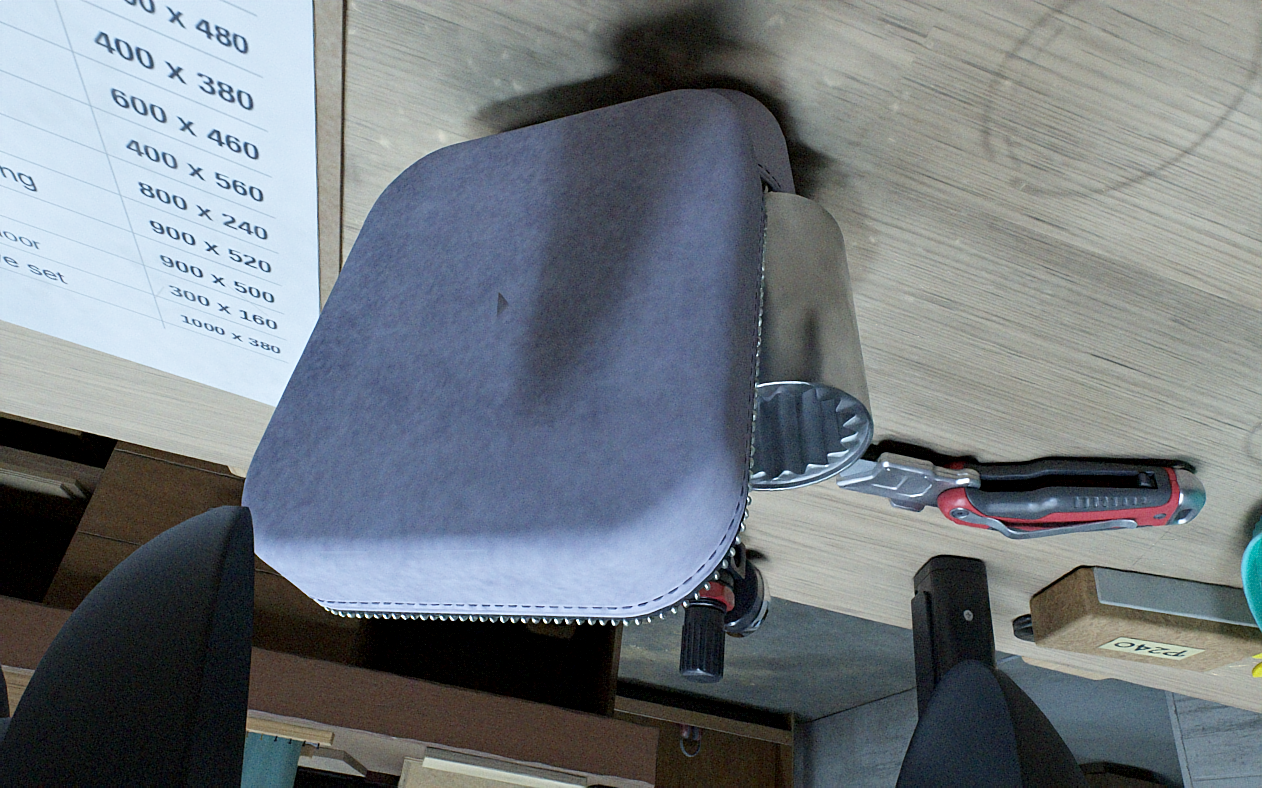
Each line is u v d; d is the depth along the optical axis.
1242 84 0.177
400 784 1.753
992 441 0.319
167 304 0.308
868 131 0.201
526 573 0.110
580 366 0.123
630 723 1.641
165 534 0.052
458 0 0.186
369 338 0.148
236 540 0.064
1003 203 0.215
